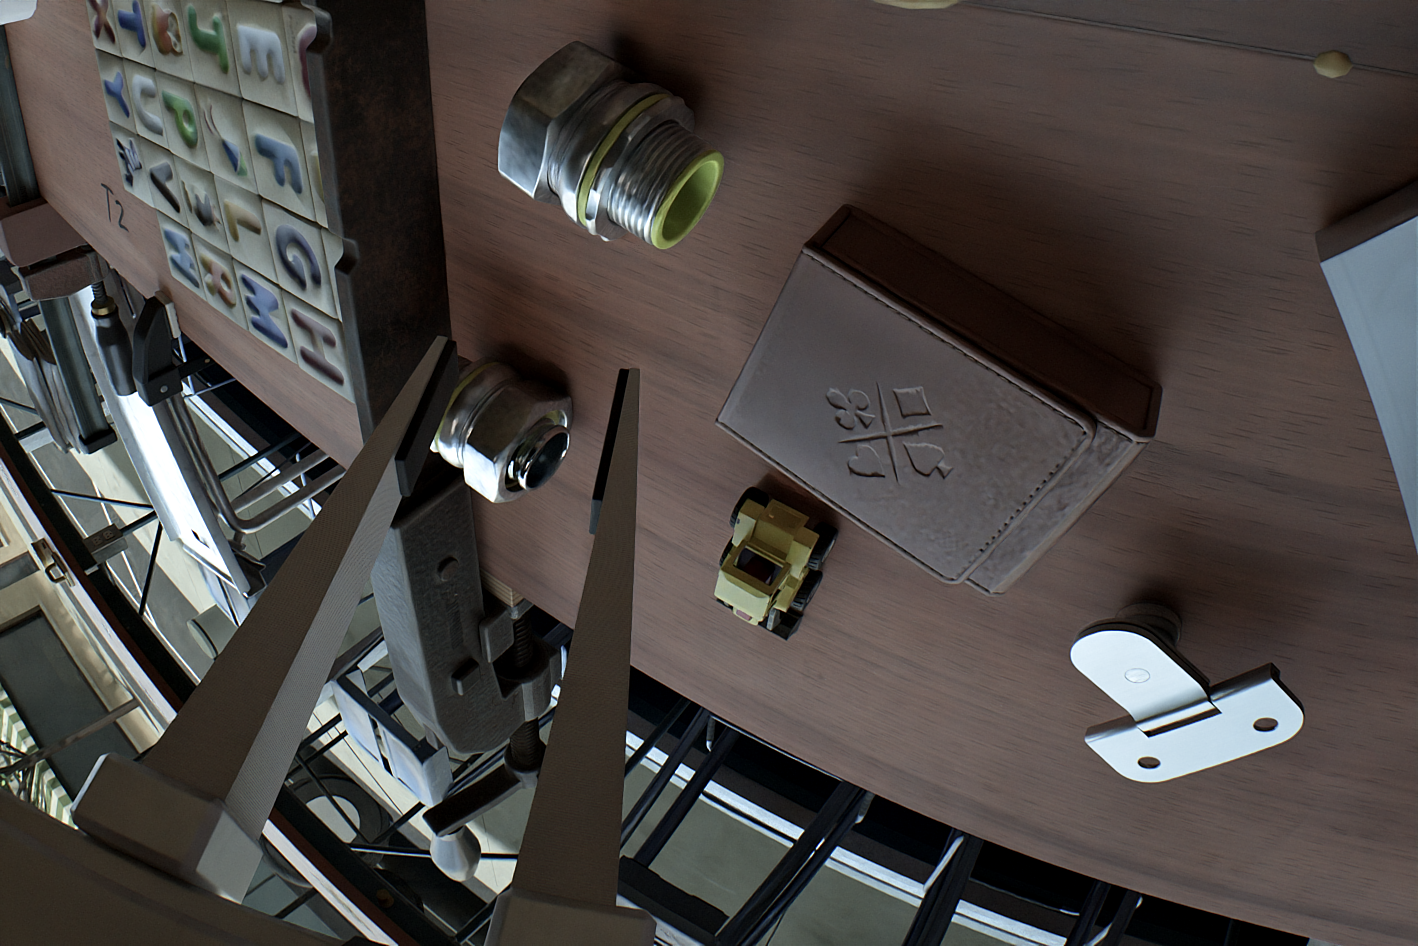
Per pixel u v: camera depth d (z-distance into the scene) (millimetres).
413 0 322
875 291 196
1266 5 150
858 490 209
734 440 273
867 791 1291
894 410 198
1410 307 121
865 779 262
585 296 305
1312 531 149
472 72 318
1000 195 199
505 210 323
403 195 331
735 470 275
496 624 394
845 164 227
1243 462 163
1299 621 150
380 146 319
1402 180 133
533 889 71
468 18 313
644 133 229
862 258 207
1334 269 132
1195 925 938
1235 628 164
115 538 2101
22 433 2861
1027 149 193
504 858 1419
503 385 315
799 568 239
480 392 309
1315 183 147
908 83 211
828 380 210
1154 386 175
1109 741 170
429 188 342
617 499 131
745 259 256
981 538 186
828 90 227
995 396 179
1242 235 160
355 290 318
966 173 205
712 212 260
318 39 299
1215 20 158
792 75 233
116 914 56
